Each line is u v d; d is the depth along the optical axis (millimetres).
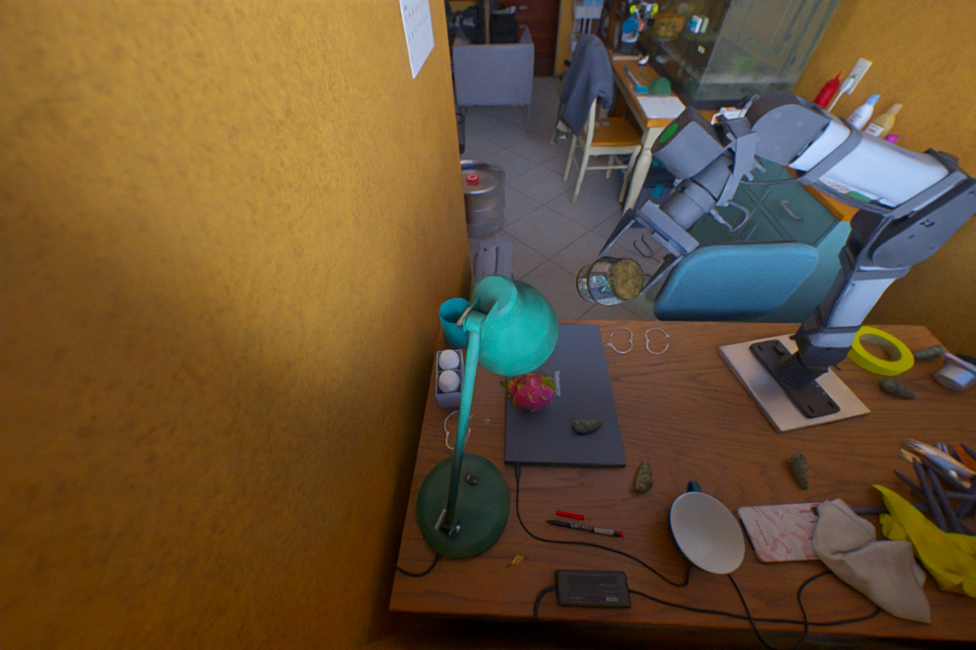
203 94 234
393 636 634
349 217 450
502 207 2284
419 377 825
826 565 530
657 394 736
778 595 519
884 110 1320
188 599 230
